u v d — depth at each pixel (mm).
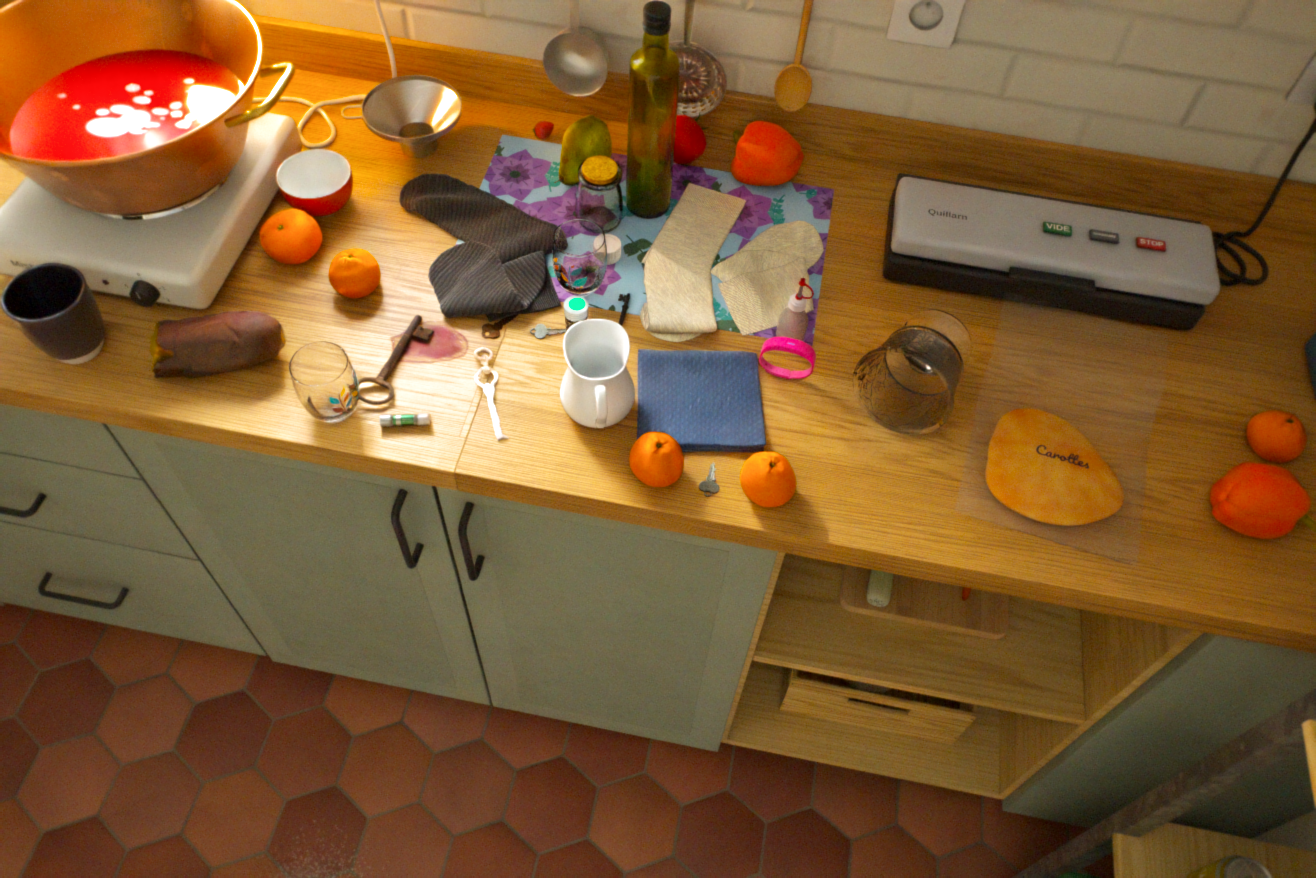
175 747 1805
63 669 1872
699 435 1119
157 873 1688
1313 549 1082
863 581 1479
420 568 1354
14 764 1774
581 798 1785
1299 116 1236
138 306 1195
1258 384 1205
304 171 1292
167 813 1741
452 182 1327
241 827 1734
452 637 1536
